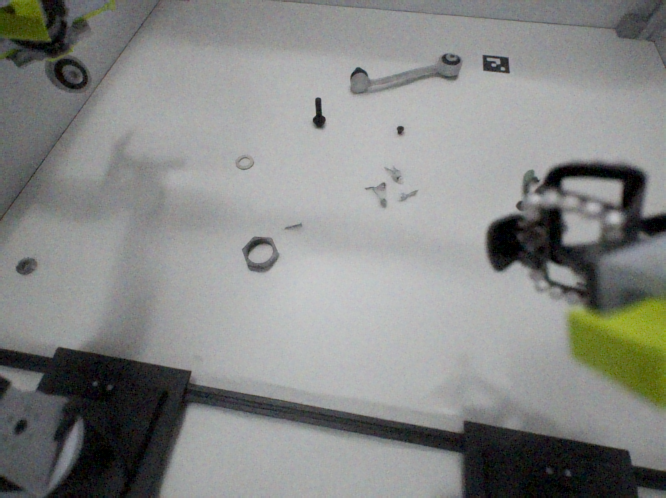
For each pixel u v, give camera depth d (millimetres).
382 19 783
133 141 612
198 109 649
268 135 616
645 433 392
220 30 768
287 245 510
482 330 448
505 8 758
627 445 386
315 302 468
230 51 732
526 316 457
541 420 399
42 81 571
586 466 343
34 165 578
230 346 442
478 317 457
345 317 458
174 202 549
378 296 472
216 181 568
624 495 332
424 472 376
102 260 501
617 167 177
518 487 335
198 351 439
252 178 570
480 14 778
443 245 508
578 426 396
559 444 365
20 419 259
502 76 686
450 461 381
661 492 366
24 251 509
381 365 429
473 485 349
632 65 699
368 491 368
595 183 559
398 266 493
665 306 111
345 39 749
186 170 579
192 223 530
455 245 508
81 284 484
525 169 574
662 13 687
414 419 400
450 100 655
